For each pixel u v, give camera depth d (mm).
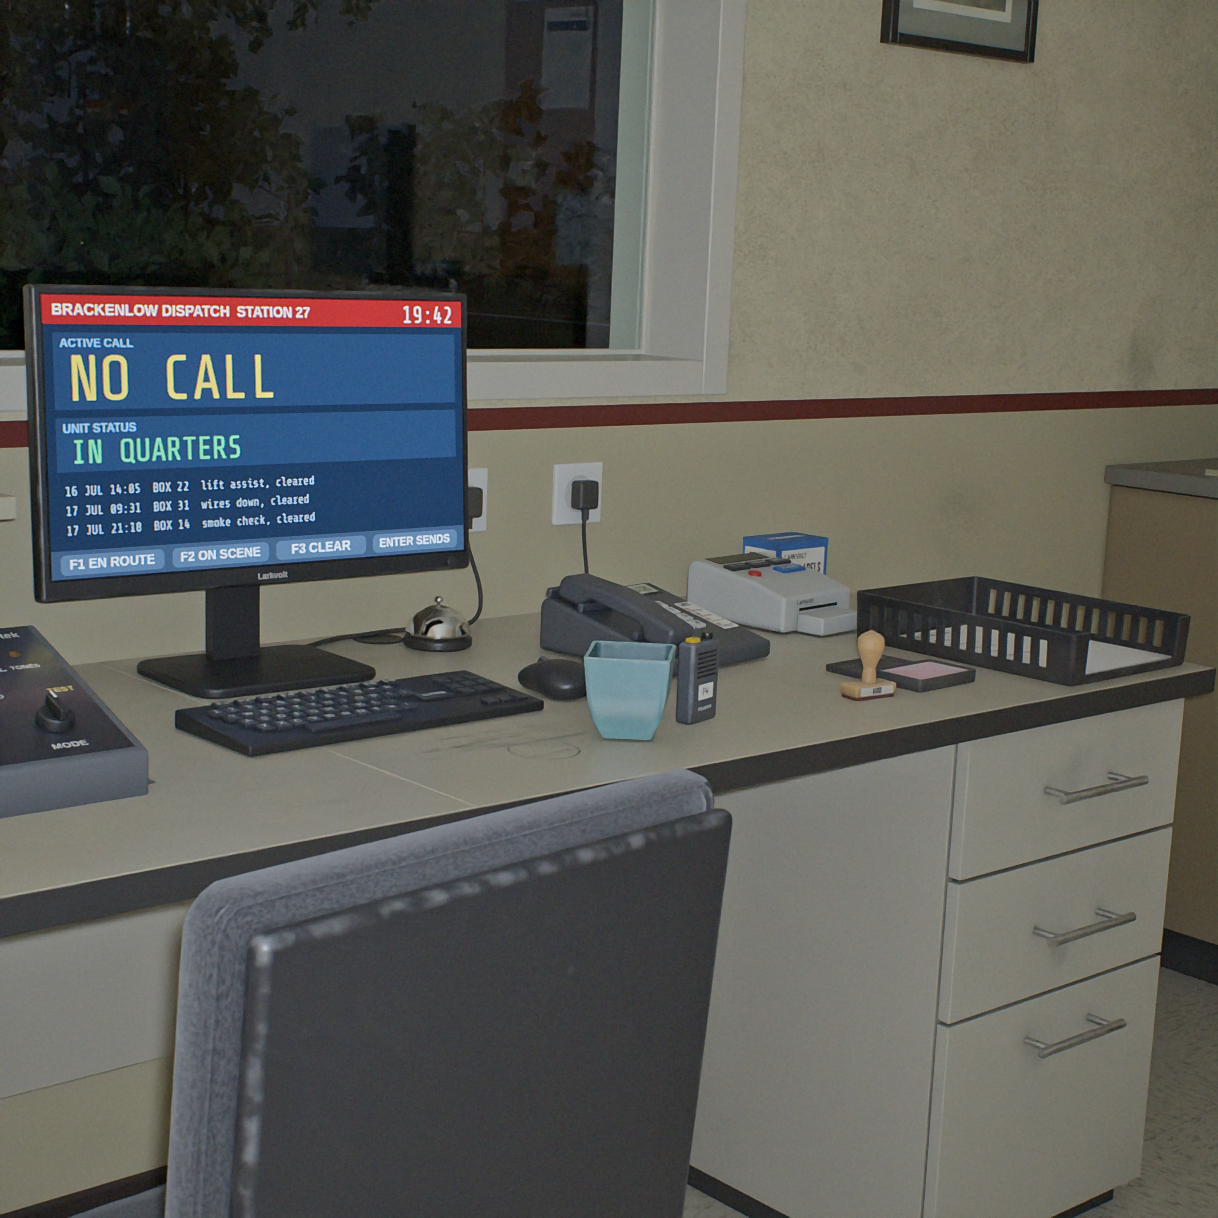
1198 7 3551
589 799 1302
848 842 2464
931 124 3139
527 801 1837
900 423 3204
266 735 1967
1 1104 2349
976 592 2814
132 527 2138
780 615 2662
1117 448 3602
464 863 1214
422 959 1168
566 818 1280
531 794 1850
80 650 2323
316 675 2254
